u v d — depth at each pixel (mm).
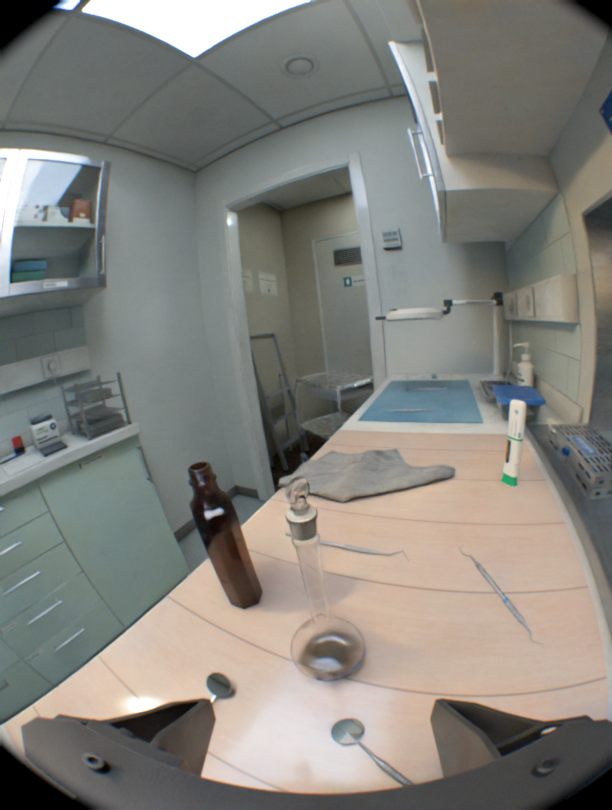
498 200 516
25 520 529
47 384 880
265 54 590
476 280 1117
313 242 2551
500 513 319
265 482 1968
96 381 1024
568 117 202
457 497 377
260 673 160
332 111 1083
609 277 339
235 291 1666
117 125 762
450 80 224
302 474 507
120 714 87
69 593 603
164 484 1496
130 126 818
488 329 1154
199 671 155
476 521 317
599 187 235
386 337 1364
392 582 253
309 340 2845
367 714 118
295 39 514
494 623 172
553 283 496
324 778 64
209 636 196
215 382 1895
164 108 787
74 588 629
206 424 1839
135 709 99
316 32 477
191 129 1039
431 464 486
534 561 224
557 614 150
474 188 476
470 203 562
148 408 1421
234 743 91
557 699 71
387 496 412
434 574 251
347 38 516
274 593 254
